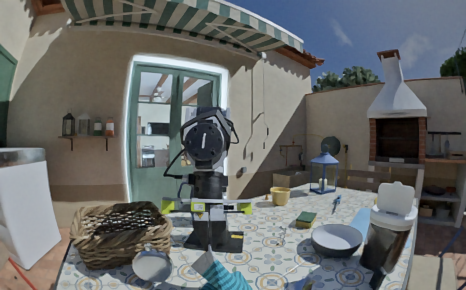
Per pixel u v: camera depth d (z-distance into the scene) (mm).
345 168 2969
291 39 1943
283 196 844
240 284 257
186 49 2184
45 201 866
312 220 593
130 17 1440
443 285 177
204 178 297
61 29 1040
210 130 256
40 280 353
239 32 2031
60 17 963
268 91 3084
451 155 1209
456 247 564
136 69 1980
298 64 3625
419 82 1712
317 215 704
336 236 491
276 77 3203
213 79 2680
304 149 3740
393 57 1829
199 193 290
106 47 1530
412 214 257
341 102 3041
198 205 277
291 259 412
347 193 977
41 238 662
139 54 1812
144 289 256
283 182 2929
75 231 265
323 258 394
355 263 337
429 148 1661
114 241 296
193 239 505
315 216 635
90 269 243
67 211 1294
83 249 239
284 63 3344
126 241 316
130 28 1676
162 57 1999
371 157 2107
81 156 1463
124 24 1523
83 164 1478
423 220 1333
